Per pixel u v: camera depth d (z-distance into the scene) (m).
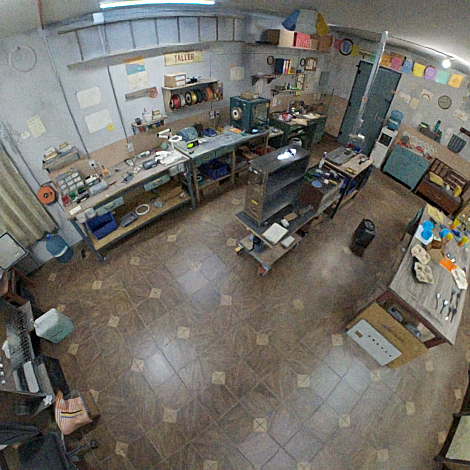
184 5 1.576
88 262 2.523
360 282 2.404
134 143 2.474
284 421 1.525
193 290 2.335
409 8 0.672
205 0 1.392
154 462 1.267
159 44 1.800
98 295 2.240
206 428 1.490
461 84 2.110
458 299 1.412
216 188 3.469
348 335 2.005
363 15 1.221
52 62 1.248
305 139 4.464
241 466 1.286
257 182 1.640
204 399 1.649
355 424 1.450
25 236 1.977
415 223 2.519
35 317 1.920
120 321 2.069
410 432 1.308
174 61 2.049
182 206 3.187
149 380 1.724
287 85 3.495
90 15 1.173
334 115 4.587
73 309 2.105
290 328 2.077
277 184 1.845
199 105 2.721
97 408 1.493
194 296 2.290
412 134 3.392
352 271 2.504
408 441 1.257
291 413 1.567
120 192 2.151
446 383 1.537
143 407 1.564
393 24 1.176
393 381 1.657
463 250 1.783
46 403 1.214
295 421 1.520
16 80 1.128
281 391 1.695
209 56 2.266
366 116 3.988
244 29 2.223
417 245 1.759
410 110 3.152
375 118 3.851
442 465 1.012
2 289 1.562
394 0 0.648
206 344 1.971
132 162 2.472
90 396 1.531
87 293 2.246
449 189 3.160
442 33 0.826
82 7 0.908
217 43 2.185
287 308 2.215
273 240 1.934
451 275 1.579
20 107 1.303
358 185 3.175
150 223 2.962
